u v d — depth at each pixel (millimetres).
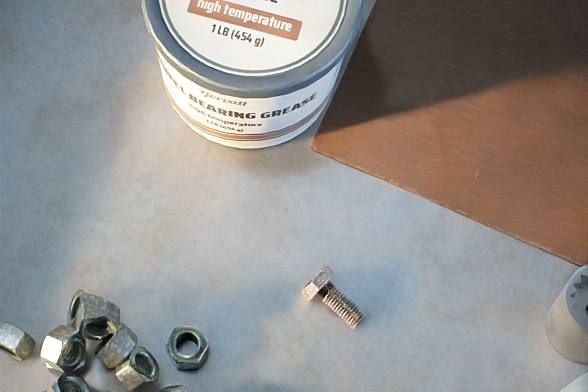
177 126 781
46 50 793
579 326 703
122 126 779
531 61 803
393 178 774
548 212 770
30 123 777
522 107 793
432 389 734
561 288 757
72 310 733
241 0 717
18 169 767
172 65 708
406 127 785
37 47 794
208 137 775
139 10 805
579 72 802
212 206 765
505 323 749
